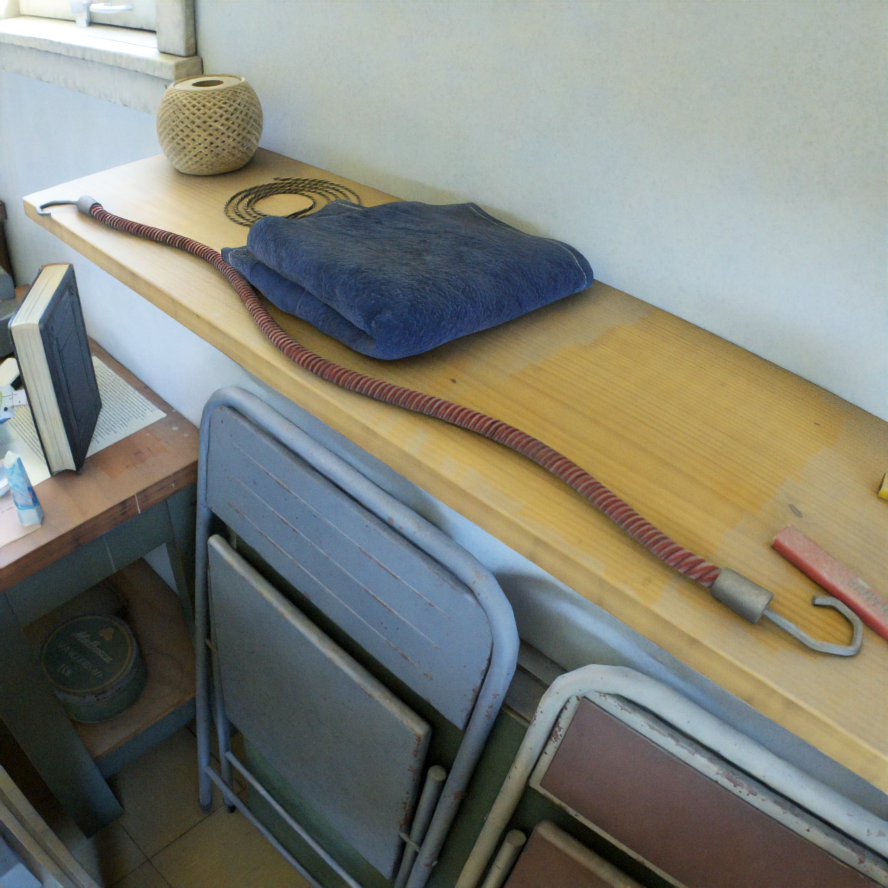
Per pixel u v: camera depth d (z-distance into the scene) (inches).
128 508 37.28
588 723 22.96
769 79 14.14
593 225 19.04
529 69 18.10
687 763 21.03
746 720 22.60
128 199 22.60
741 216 16.11
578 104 17.66
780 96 14.16
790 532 12.21
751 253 16.35
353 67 22.11
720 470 13.84
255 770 46.08
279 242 16.31
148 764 53.39
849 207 14.23
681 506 13.01
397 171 22.91
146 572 60.33
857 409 15.81
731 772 20.26
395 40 20.52
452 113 20.44
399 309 15.17
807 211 14.94
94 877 45.70
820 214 14.76
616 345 17.07
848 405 15.91
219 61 26.44
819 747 9.92
